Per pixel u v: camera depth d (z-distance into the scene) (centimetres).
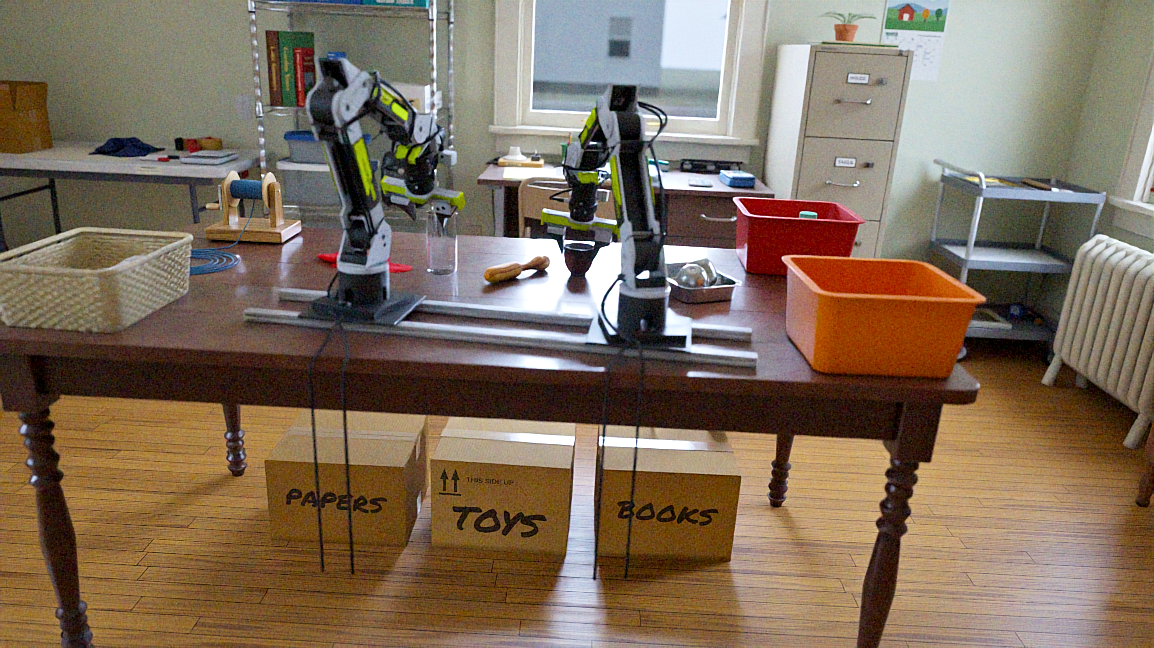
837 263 158.7
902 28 363.0
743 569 212.8
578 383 138.7
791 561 217.1
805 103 314.3
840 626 193.1
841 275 159.3
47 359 147.4
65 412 279.9
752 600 200.9
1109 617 200.4
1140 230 325.7
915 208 389.3
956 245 385.2
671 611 195.6
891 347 138.9
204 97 382.8
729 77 376.5
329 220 400.1
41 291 141.5
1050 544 230.1
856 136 317.7
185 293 167.3
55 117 388.0
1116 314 302.1
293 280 179.6
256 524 222.0
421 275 188.0
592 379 138.4
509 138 382.9
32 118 349.0
